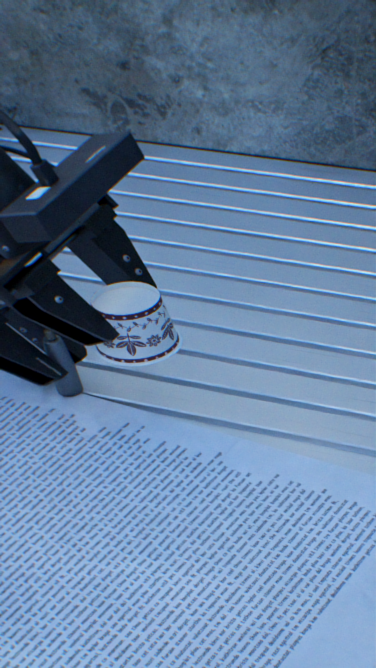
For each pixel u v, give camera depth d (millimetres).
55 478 893
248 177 1246
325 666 744
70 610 790
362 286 1076
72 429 937
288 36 1138
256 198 1211
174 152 1299
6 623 784
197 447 913
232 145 1285
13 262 749
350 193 1210
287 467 890
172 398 962
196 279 1098
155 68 1229
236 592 795
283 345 1011
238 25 1147
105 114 1310
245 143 1276
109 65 1246
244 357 1001
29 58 1276
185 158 1287
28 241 692
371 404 944
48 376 923
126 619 781
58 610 790
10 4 1221
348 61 1140
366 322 1032
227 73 1202
